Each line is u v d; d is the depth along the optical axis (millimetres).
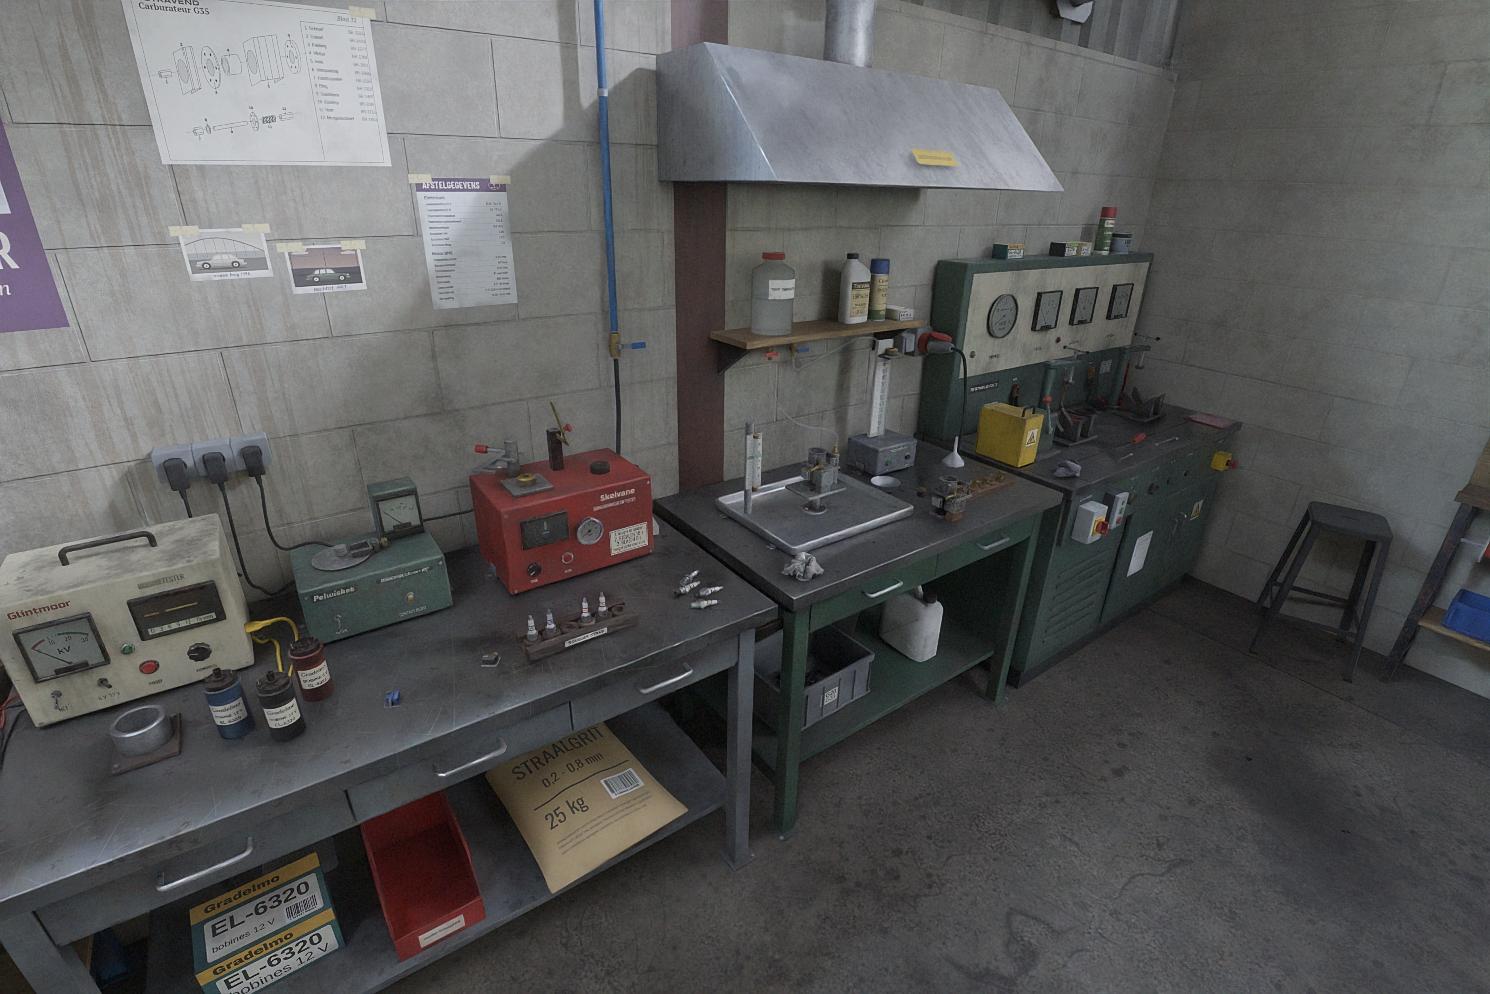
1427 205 2592
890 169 1706
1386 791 2311
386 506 1606
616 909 1907
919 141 1827
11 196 1196
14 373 1279
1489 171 2432
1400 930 1853
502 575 1726
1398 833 2152
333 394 1619
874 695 2418
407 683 1403
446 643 1530
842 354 2536
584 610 1563
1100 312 3195
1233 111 3038
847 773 2378
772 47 1961
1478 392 2593
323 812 1225
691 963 1774
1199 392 3425
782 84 1657
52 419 1335
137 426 1421
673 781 2049
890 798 2281
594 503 1745
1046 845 2118
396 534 1650
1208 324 3323
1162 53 3055
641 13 1723
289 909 1503
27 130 1180
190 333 1421
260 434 1542
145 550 1335
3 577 1230
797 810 2231
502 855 1805
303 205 1460
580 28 1654
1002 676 2668
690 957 1789
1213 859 2071
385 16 1427
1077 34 2728
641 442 2164
